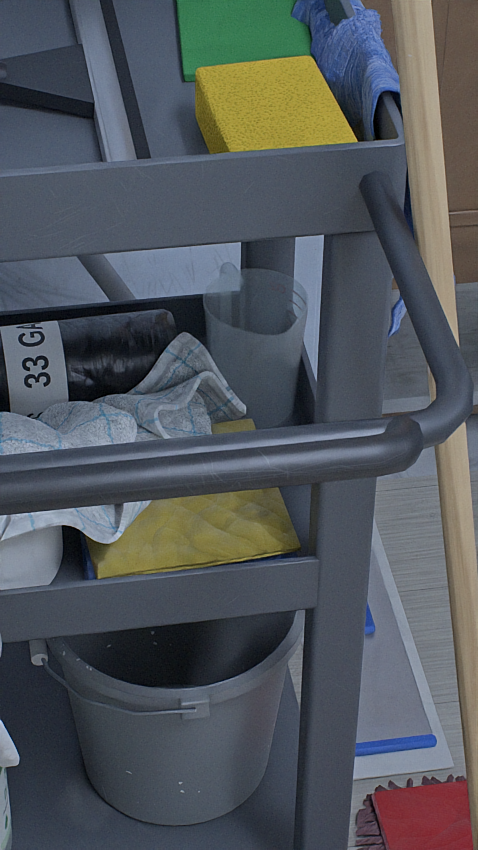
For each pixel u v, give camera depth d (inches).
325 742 64.54
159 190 49.22
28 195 48.65
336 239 51.41
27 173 48.26
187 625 75.34
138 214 49.58
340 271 52.04
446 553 55.58
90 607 58.66
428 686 86.71
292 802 72.86
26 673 77.65
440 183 46.90
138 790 70.46
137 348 65.42
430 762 83.31
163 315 66.31
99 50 56.86
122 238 49.97
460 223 92.56
